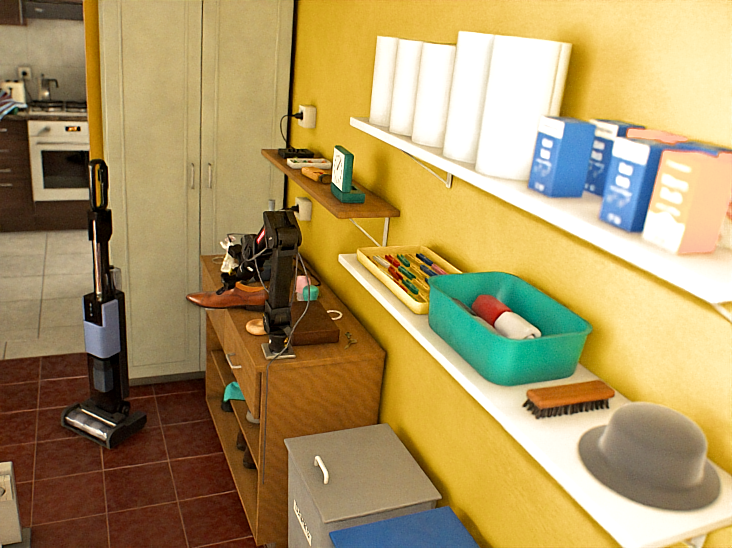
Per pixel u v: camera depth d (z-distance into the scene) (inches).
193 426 115.74
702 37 39.28
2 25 192.25
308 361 80.00
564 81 48.76
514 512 60.70
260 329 84.59
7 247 185.67
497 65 42.64
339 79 94.22
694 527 34.62
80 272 174.05
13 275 168.09
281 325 80.32
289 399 81.18
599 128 41.24
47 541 87.80
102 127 120.69
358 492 69.71
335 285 100.79
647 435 36.92
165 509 96.00
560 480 38.28
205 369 127.42
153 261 115.63
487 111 44.02
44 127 185.17
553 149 39.43
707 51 39.03
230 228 118.85
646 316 44.88
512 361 45.81
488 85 43.87
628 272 46.17
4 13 180.80
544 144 40.23
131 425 110.93
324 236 104.03
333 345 84.28
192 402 122.69
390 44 58.11
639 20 43.68
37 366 128.76
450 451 71.14
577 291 51.18
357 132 89.36
